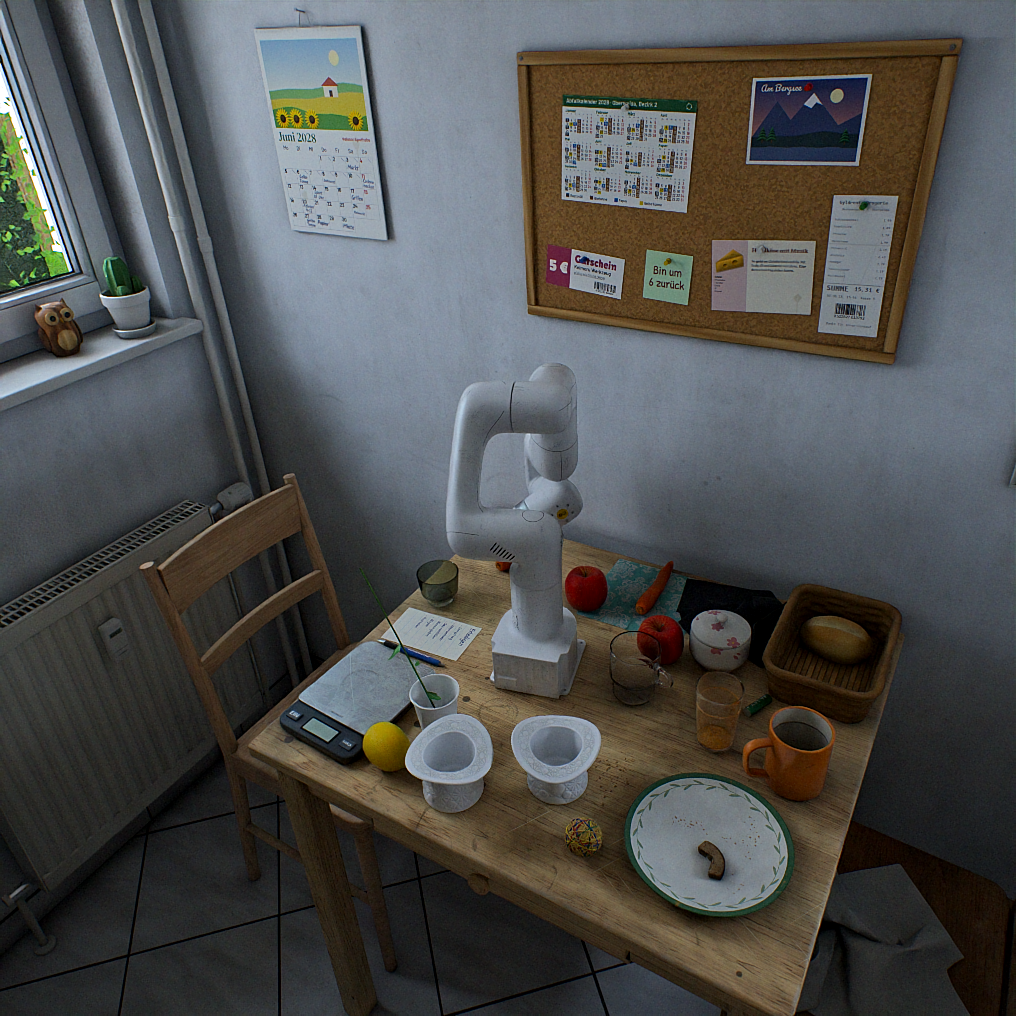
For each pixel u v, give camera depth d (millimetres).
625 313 1372
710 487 1460
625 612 1456
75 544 1707
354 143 1489
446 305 1567
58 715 1649
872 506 1324
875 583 1386
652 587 1476
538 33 1240
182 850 1978
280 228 1691
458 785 1068
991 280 1093
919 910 1289
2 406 1460
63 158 1592
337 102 1467
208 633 1943
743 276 1243
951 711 1429
